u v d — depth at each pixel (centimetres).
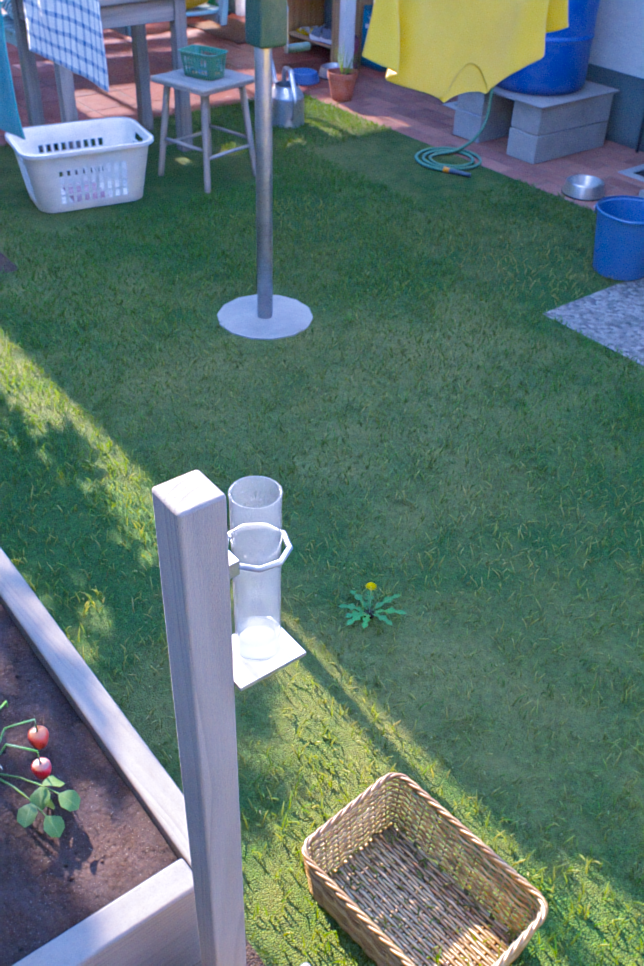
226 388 294.0
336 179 445.3
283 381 298.3
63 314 327.0
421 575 228.8
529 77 461.6
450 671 203.4
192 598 75.5
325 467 262.6
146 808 132.1
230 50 639.5
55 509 243.6
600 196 434.0
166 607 79.5
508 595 224.1
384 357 308.6
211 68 406.9
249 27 273.2
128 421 277.8
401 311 339.2
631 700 198.3
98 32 197.9
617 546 239.6
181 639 79.4
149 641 208.9
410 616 217.6
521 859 169.7
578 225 406.7
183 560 72.7
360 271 364.0
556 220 410.4
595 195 432.2
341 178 446.6
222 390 293.0
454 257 374.1
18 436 270.0
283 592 222.6
